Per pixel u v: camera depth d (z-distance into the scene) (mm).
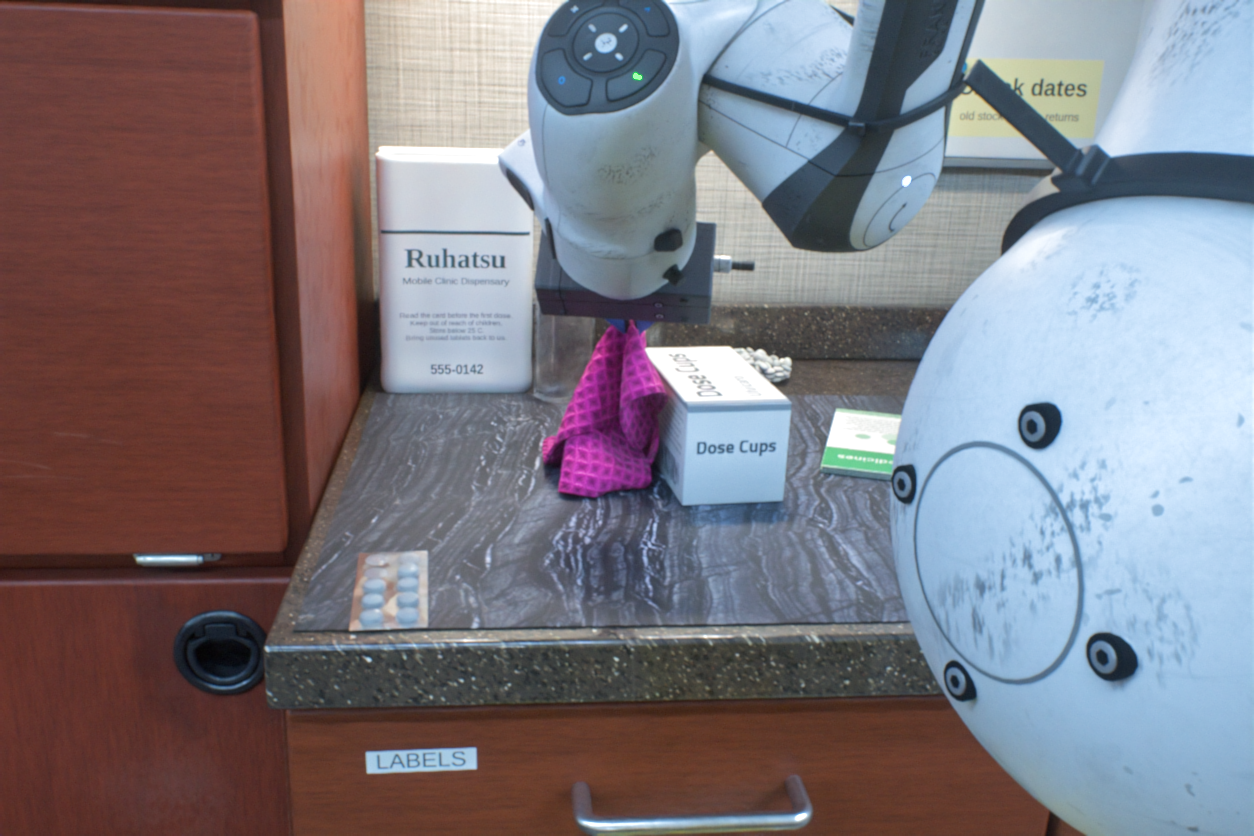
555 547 732
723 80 576
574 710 655
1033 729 160
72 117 660
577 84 535
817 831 699
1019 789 704
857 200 559
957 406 168
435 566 700
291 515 771
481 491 818
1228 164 149
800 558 730
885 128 526
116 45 650
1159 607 139
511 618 641
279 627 624
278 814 820
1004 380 160
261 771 808
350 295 972
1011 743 168
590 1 545
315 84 786
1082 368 149
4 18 640
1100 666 144
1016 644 156
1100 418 145
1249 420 134
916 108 530
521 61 1095
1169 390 140
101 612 758
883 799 696
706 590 682
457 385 1038
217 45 655
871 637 640
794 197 569
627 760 670
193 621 763
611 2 543
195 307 701
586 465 811
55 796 798
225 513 745
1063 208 178
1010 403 157
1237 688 136
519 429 949
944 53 515
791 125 562
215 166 676
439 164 976
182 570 769
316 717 641
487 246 1004
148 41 651
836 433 948
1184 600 137
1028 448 153
